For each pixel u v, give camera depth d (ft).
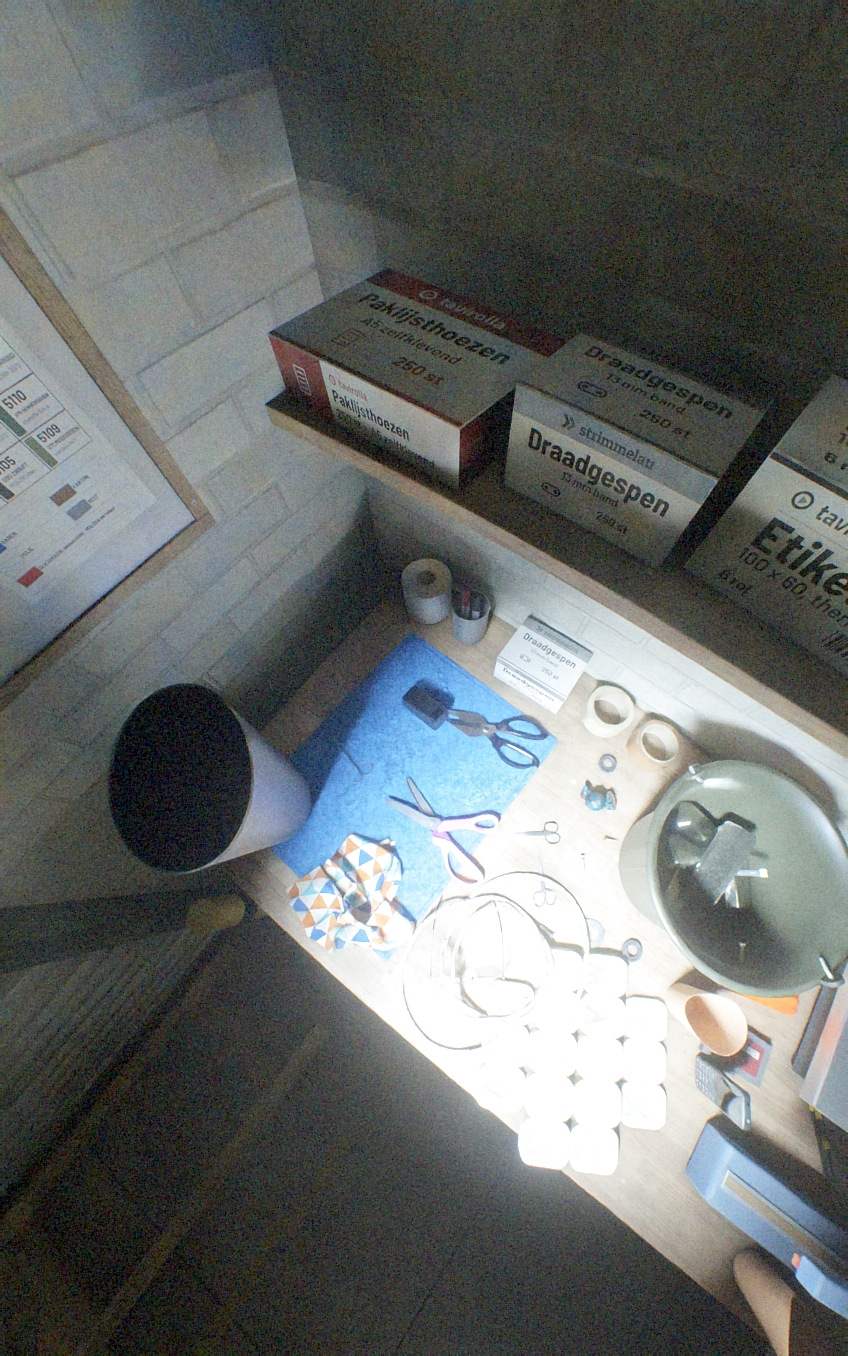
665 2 0.712
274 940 4.830
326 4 0.980
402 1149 4.101
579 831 2.537
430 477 1.178
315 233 1.527
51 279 1.083
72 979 2.916
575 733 2.762
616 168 0.934
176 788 2.045
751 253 0.914
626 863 2.279
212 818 2.178
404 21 0.929
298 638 3.200
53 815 2.165
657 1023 2.140
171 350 1.428
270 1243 3.791
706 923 2.277
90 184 1.032
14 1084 3.032
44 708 1.806
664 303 1.092
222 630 2.487
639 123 0.855
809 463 0.716
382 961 2.274
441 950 2.215
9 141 0.889
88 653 1.844
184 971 4.478
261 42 1.114
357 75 1.065
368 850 2.430
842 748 0.936
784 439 0.739
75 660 1.809
